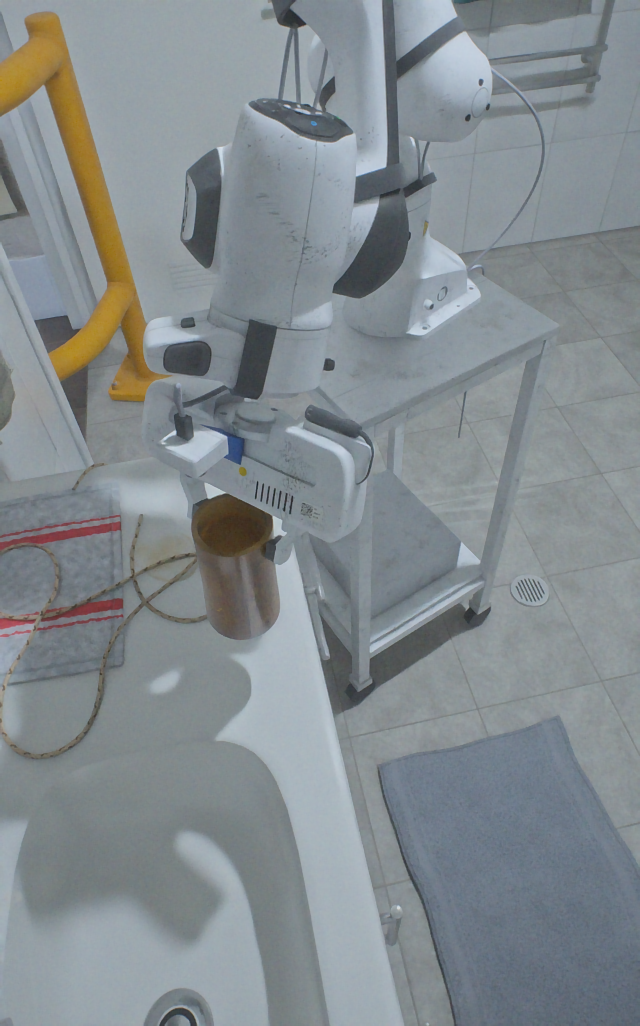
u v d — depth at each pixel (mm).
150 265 2431
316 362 488
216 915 695
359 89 529
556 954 1247
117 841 733
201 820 743
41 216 2282
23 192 2215
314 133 415
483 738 1504
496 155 2564
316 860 604
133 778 704
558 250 2825
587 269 2722
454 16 756
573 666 1622
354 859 603
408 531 1502
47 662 738
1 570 821
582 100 2478
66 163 2135
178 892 709
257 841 730
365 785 1465
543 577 1789
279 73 2051
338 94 559
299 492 509
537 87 2306
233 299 458
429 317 1061
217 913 696
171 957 674
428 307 1029
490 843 1373
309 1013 623
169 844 735
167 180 2225
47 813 665
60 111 1704
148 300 2531
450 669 1631
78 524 863
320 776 651
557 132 2547
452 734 1528
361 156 541
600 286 2642
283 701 702
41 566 823
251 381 469
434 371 991
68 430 1754
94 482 915
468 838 1381
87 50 1926
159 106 2061
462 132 800
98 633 759
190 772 717
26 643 749
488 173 2609
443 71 753
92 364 2466
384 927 1294
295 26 569
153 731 687
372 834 1401
